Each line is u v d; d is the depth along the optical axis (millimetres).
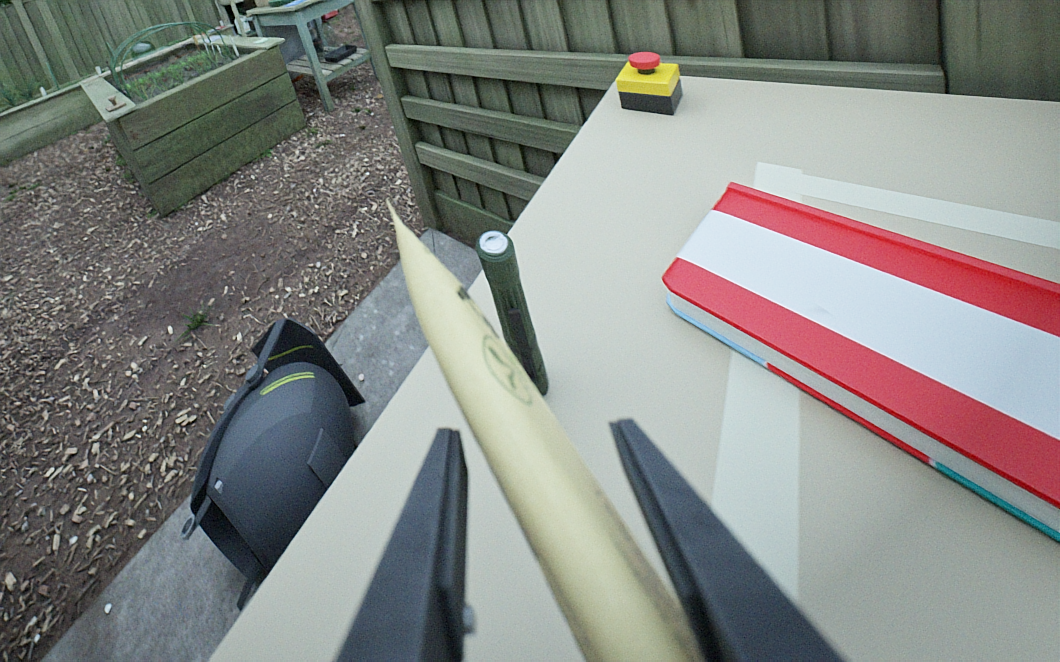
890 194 379
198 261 1662
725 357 299
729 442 257
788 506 227
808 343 269
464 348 85
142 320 1445
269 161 2327
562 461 71
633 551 64
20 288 1846
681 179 466
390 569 56
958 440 214
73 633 752
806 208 363
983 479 210
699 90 617
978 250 317
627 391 296
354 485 290
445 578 56
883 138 440
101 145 3481
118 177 2724
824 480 232
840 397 253
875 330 265
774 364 281
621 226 430
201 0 5783
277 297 1364
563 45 889
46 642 758
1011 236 319
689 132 536
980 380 231
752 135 499
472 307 95
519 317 286
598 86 833
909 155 412
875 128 456
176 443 1022
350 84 3155
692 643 56
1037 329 245
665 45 742
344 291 1306
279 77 2529
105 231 2109
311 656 225
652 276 370
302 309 1296
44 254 2066
